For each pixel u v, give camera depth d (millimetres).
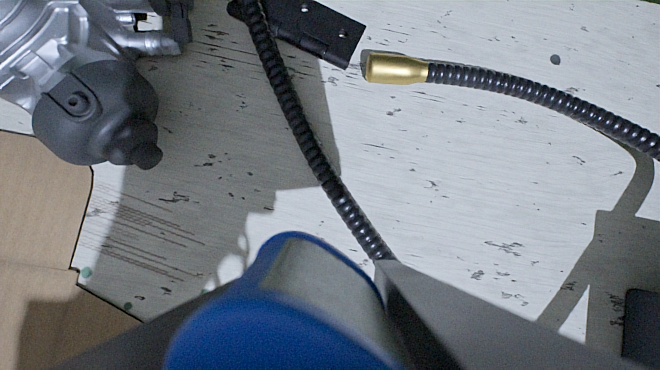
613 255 242
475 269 232
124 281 212
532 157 245
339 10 244
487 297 231
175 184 221
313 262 75
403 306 74
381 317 71
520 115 247
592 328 235
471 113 244
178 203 220
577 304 235
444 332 51
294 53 238
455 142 241
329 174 217
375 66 223
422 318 58
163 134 224
